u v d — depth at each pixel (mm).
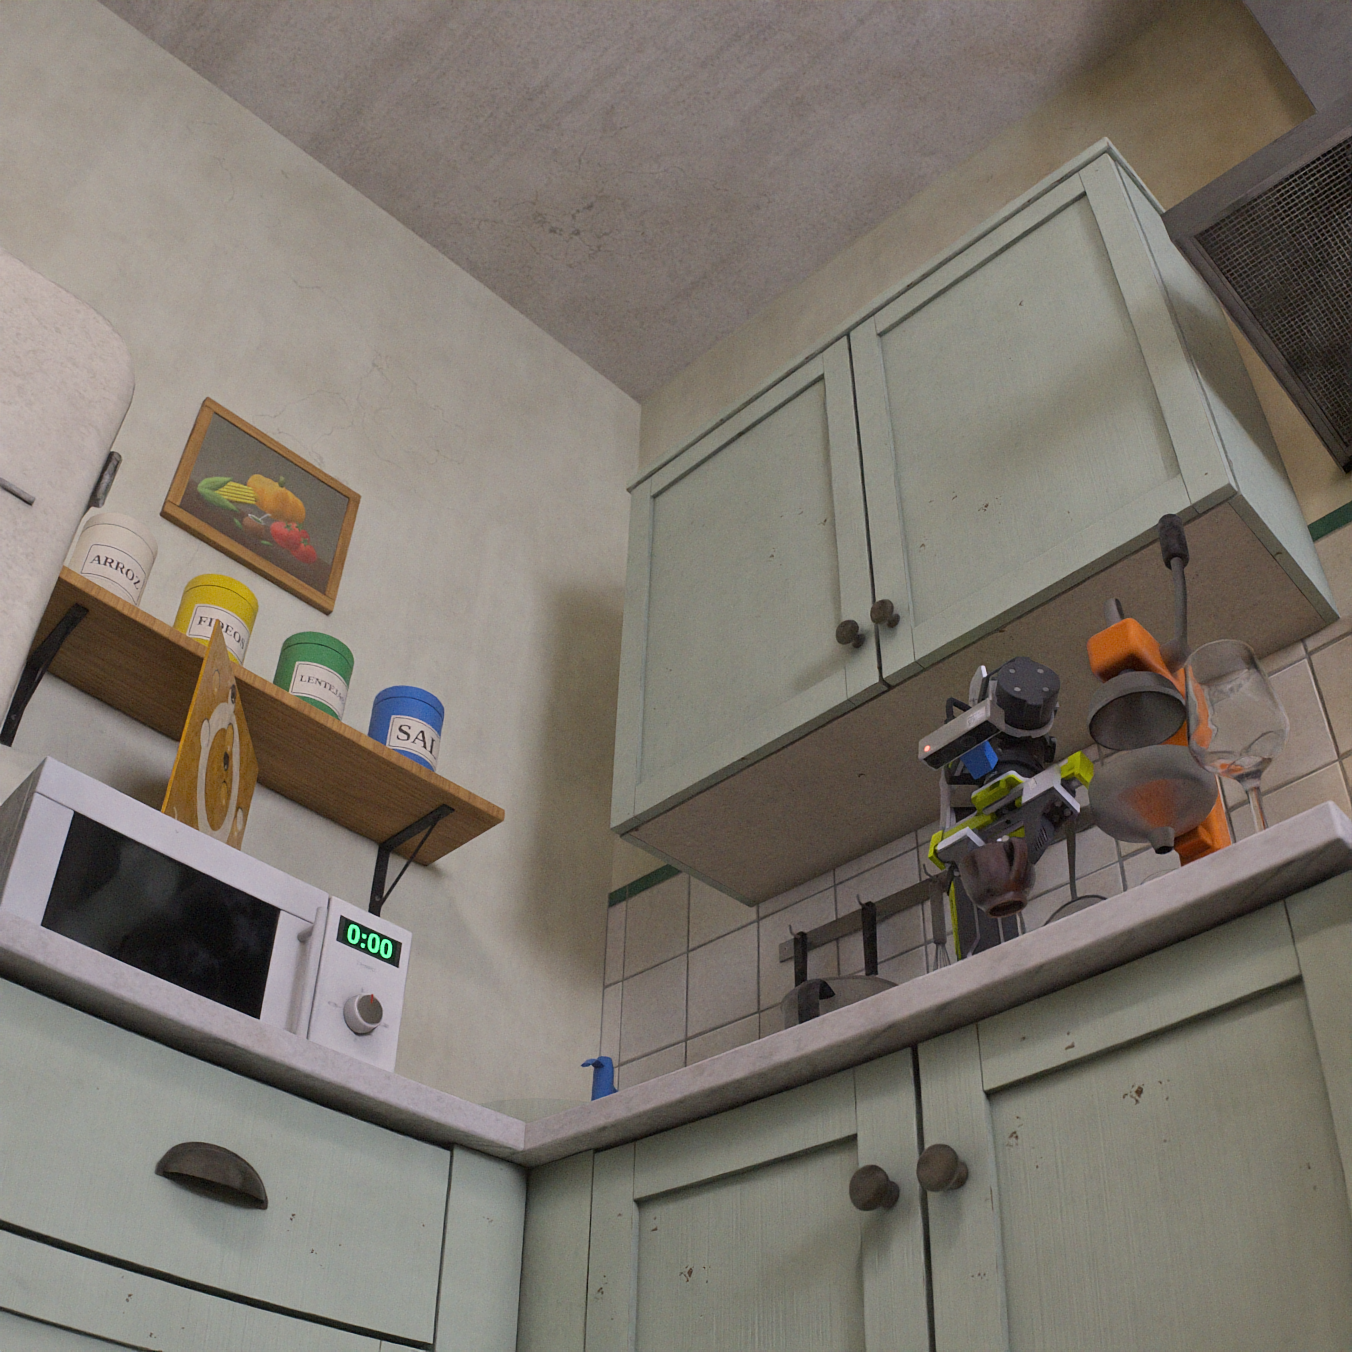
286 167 2593
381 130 2626
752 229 2815
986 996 962
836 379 2053
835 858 1983
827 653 1778
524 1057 2077
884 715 1717
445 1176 1188
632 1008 2191
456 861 2157
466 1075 1978
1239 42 2207
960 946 1484
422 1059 1932
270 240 2464
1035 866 1741
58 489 1109
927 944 1814
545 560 2669
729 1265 1042
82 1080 975
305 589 2143
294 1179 1074
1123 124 2346
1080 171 1848
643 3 2419
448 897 2111
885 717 1721
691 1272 1066
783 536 1975
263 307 2373
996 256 1915
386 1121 1182
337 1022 1382
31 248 2012
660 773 1909
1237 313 1479
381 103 2578
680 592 2106
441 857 2076
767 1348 974
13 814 1265
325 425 2366
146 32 2428
